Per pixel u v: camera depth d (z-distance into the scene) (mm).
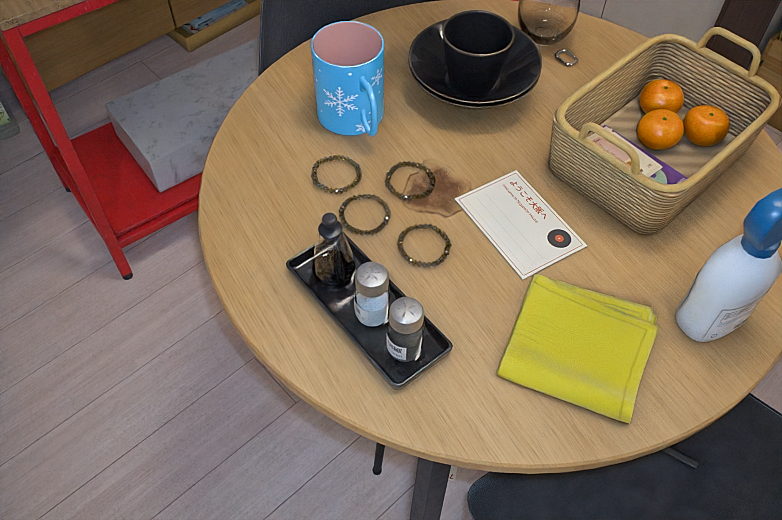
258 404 1579
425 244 931
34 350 1651
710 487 1022
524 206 967
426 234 940
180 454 1513
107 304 1723
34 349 1652
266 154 1020
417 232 942
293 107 1075
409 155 1021
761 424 1054
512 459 768
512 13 1211
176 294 1741
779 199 693
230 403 1580
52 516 1437
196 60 2236
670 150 1022
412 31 1181
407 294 887
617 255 924
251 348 851
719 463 1038
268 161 1012
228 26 2303
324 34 1000
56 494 1462
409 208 965
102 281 1761
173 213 1716
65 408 1570
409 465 1504
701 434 1061
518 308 876
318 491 1471
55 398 1583
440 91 1033
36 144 2024
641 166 975
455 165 1011
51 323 1692
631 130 1045
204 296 1739
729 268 763
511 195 977
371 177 997
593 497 1009
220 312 1713
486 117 1067
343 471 1495
